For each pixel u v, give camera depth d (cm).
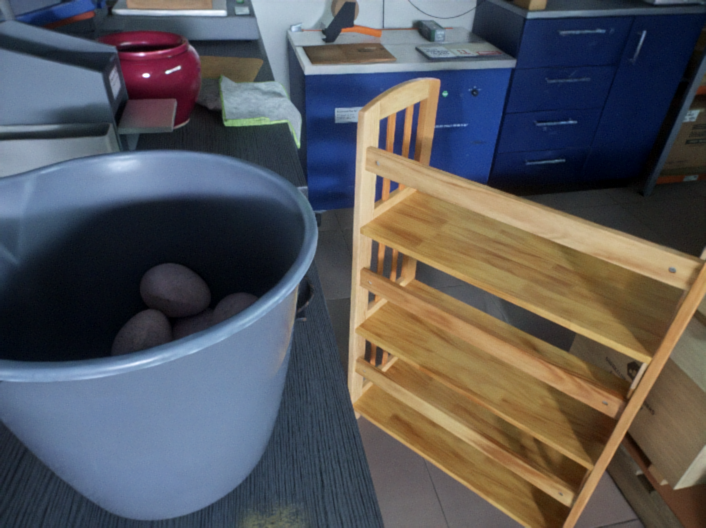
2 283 47.7
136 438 37.3
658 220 257.1
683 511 123.6
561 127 246.1
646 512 130.9
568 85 233.9
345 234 237.7
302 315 74.6
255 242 55.5
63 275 53.6
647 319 91.2
